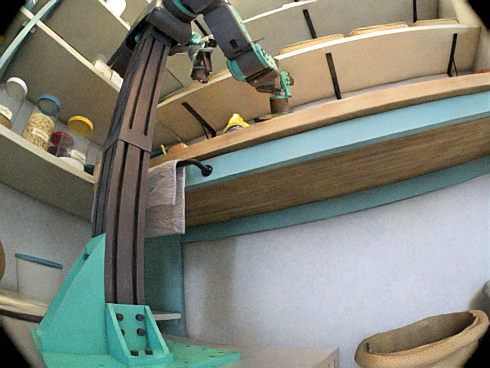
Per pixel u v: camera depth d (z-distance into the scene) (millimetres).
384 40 662
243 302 796
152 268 959
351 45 699
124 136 355
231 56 509
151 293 919
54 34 511
